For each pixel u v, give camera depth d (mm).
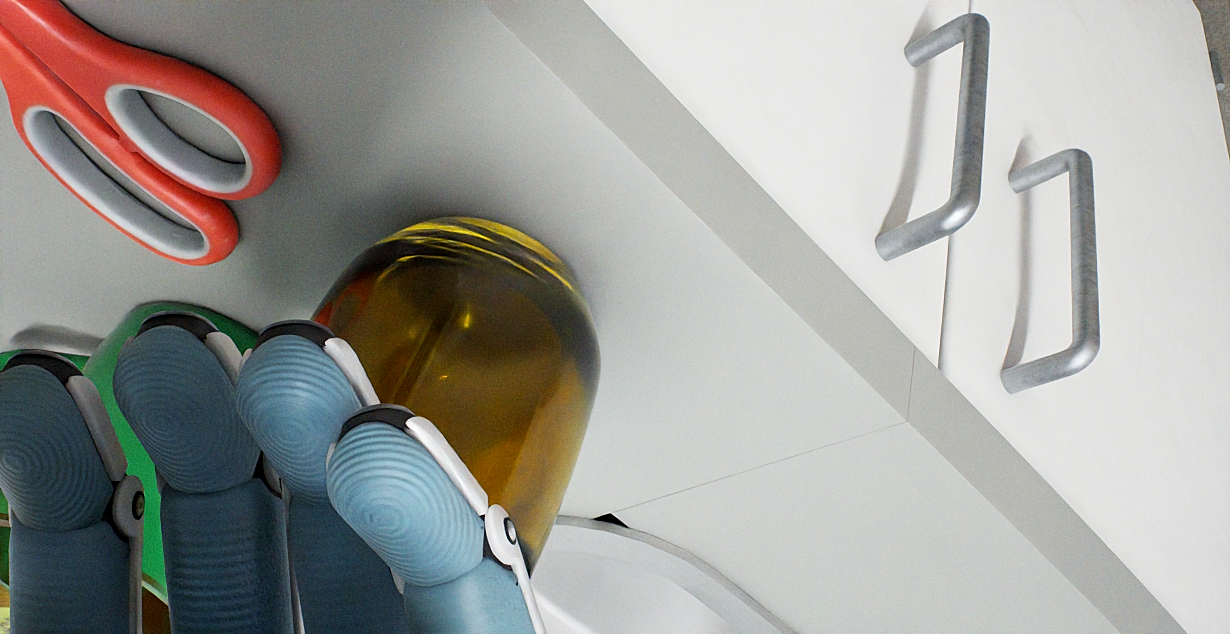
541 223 292
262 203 316
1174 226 671
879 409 313
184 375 121
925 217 374
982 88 407
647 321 311
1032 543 343
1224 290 708
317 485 123
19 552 130
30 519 128
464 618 115
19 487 123
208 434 125
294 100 282
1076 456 447
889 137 425
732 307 297
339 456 106
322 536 127
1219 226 758
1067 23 654
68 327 397
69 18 275
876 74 436
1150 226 633
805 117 383
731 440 343
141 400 121
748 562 396
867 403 313
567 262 301
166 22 274
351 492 105
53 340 407
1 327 411
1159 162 697
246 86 283
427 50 259
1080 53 652
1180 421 555
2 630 584
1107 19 728
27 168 333
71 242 356
